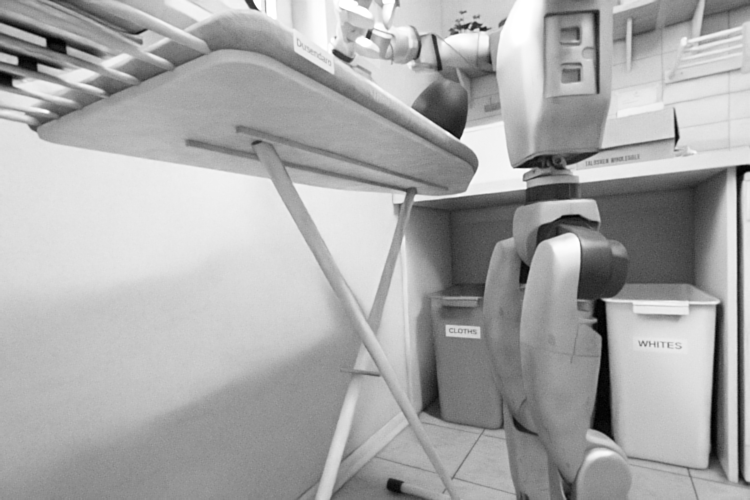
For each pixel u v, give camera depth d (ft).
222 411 2.814
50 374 1.963
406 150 1.858
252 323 3.062
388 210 4.949
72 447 2.036
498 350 2.632
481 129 4.652
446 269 6.426
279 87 1.061
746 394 3.487
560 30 1.956
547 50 1.973
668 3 5.106
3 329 1.816
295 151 1.765
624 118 4.336
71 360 2.040
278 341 3.294
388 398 4.858
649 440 3.994
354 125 1.430
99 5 0.723
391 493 3.721
